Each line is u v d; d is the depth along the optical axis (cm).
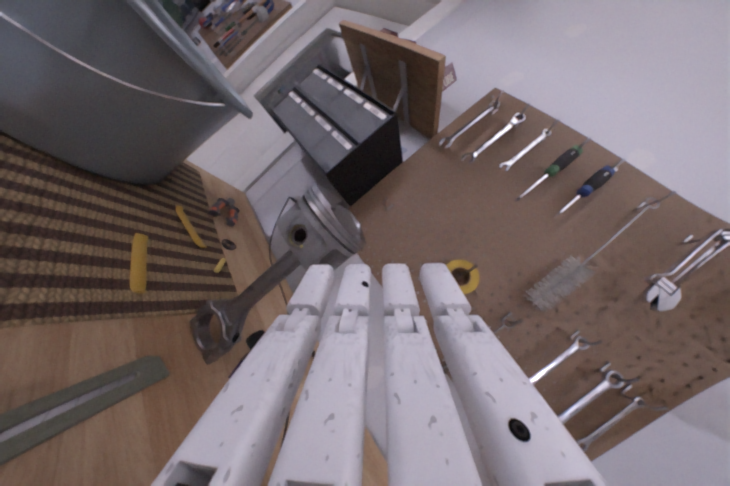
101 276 17.4
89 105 17.5
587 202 33.0
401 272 7.6
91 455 10.7
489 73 47.8
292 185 61.7
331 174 38.1
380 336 42.0
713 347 22.7
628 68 36.4
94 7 14.0
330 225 15.7
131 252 21.6
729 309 23.0
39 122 16.8
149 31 16.0
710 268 24.5
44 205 16.2
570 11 44.1
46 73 15.2
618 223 30.2
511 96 41.9
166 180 35.2
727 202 26.9
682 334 24.1
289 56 103.1
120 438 12.1
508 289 34.0
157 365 16.8
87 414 11.2
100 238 19.3
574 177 34.1
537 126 38.5
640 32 37.1
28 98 15.8
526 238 34.8
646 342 25.5
